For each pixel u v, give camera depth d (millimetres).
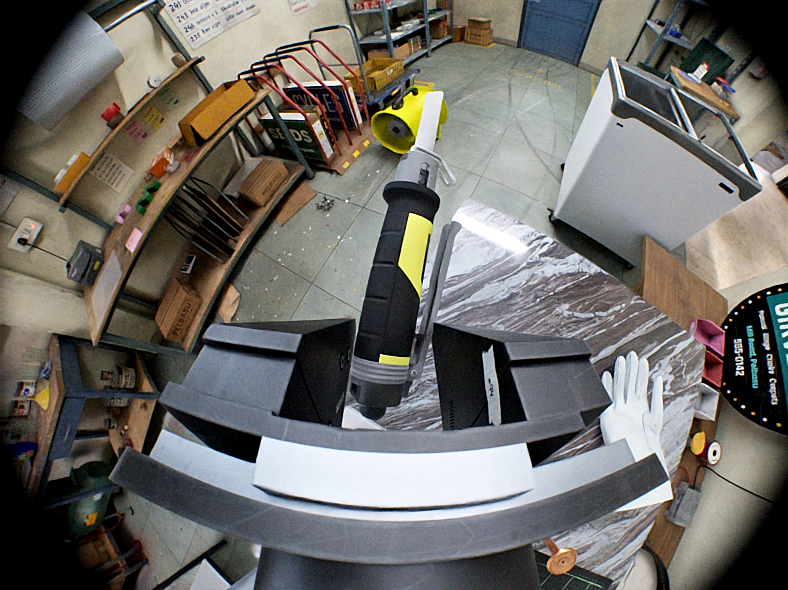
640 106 454
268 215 1628
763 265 925
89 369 873
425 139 149
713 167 392
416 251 129
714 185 428
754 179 311
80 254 606
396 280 125
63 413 482
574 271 384
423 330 148
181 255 1473
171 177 814
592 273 378
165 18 517
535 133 1613
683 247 1148
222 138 894
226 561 832
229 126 866
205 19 674
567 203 1090
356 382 120
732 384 398
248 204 1491
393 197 133
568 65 2116
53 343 581
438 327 127
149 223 725
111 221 843
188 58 739
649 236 848
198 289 1332
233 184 1538
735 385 387
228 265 1345
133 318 1149
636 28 1194
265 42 1099
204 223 1529
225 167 1526
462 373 81
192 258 1406
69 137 457
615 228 986
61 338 655
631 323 337
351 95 1429
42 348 569
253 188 1357
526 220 1366
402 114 1267
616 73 538
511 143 1587
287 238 1530
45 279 548
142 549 819
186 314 1194
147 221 736
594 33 1541
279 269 1463
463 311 390
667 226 722
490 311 384
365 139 1691
